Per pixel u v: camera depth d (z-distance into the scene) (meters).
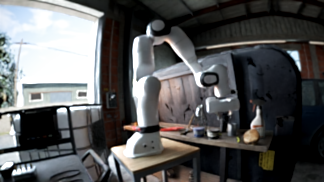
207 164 1.459
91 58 2.878
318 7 2.519
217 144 0.859
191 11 4.650
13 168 0.306
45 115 0.523
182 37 0.689
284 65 0.727
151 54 0.685
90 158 1.251
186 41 0.696
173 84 1.417
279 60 0.739
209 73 0.739
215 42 5.877
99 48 2.693
